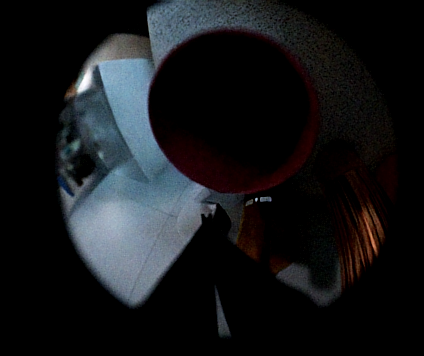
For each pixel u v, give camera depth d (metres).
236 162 0.093
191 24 0.069
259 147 0.099
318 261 0.125
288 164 0.056
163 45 0.087
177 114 0.070
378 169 0.105
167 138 0.064
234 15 0.059
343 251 0.054
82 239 0.142
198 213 0.109
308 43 0.062
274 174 0.063
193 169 0.076
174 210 0.247
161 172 0.367
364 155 0.108
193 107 0.088
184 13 0.059
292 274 0.122
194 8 0.055
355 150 0.111
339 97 0.083
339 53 0.054
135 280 0.113
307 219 0.194
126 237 0.183
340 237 0.064
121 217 0.225
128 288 0.095
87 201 0.261
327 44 0.054
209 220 0.063
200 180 0.073
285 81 0.051
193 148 0.084
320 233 0.163
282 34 0.064
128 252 0.156
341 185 0.084
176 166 0.068
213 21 0.066
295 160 0.051
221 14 0.060
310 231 0.173
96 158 0.312
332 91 0.083
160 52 0.093
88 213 0.219
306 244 0.156
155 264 0.147
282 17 0.051
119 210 0.243
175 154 0.069
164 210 0.248
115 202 0.266
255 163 0.085
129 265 0.134
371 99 0.064
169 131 0.065
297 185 0.181
